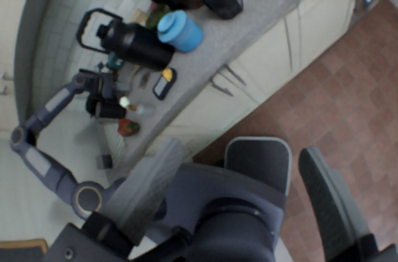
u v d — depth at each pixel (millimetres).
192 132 846
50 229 367
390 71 451
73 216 520
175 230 341
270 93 931
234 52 374
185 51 422
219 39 366
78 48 545
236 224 189
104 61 723
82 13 406
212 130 990
